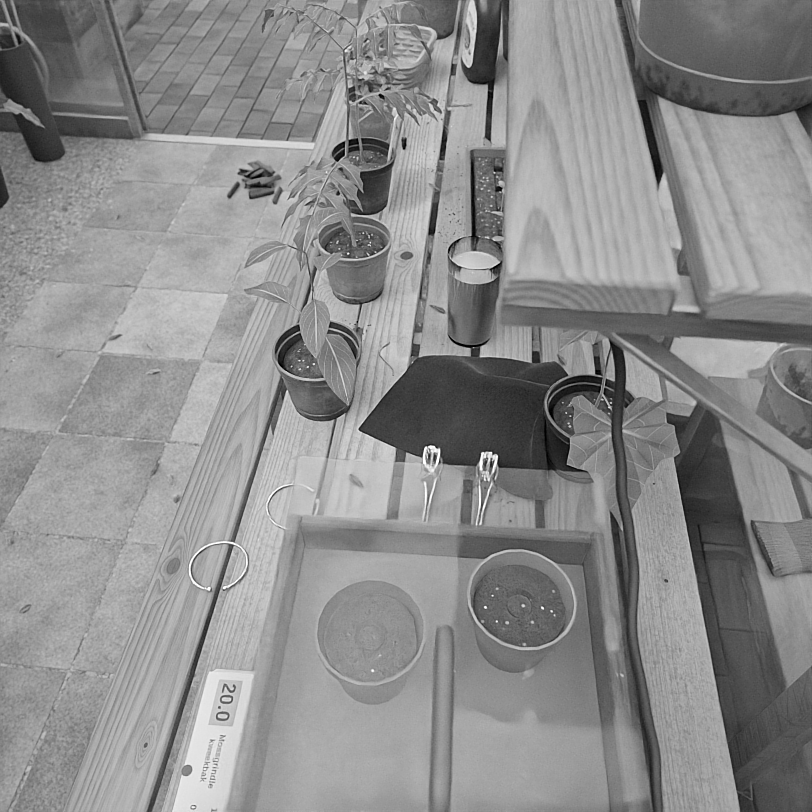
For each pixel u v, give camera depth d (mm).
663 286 294
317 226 721
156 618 695
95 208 2586
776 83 369
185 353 2086
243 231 2491
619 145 368
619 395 438
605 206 331
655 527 763
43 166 2775
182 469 1806
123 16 3578
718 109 386
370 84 1213
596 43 452
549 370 882
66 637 1514
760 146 366
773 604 899
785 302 293
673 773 604
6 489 1766
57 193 2650
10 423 1908
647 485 800
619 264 302
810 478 390
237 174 2672
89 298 2250
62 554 1646
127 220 2534
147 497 1750
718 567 1626
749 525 975
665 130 385
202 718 577
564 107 395
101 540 1671
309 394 813
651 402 700
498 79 1480
